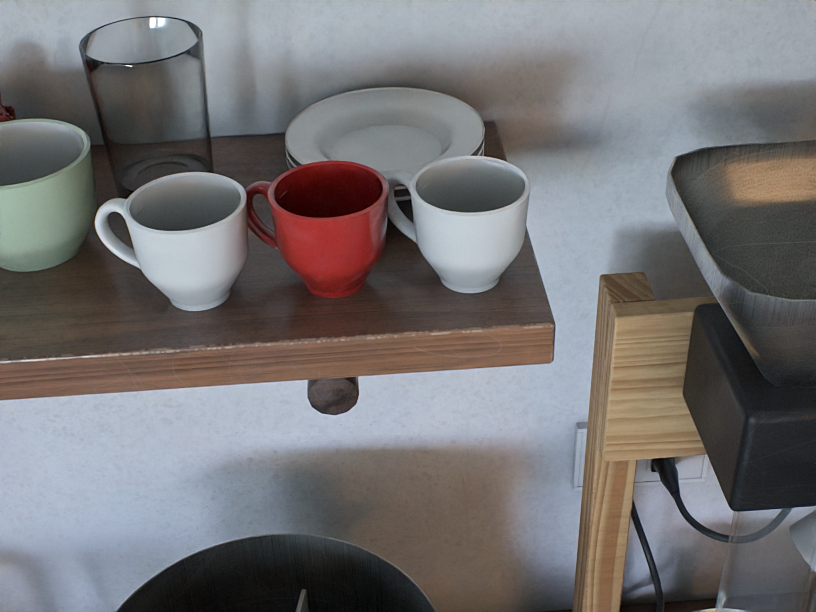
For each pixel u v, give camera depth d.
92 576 1.037
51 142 0.686
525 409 0.959
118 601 1.058
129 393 0.920
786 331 0.601
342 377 0.620
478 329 0.608
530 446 0.984
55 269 0.664
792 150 0.726
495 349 0.615
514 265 0.654
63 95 0.770
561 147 0.820
